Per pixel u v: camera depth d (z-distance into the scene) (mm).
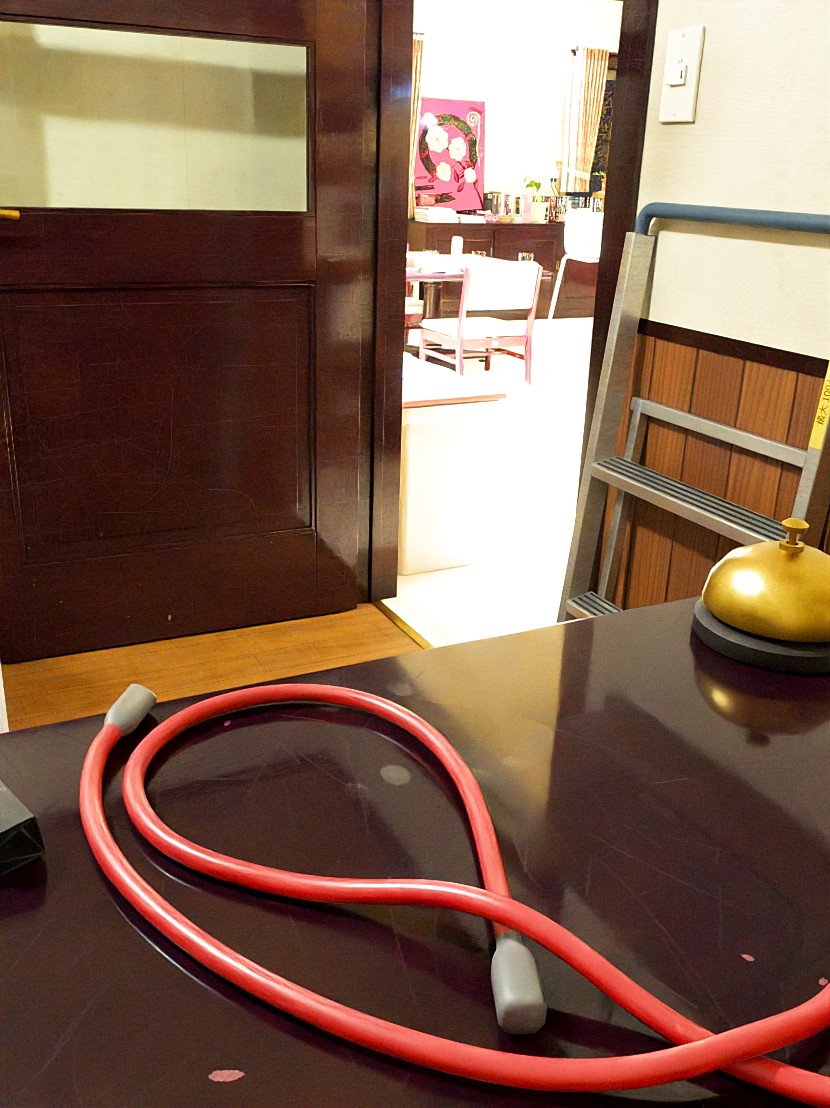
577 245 5159
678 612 558
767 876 350
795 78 1272
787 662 491
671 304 1523
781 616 489
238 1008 288
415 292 7562
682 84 1432
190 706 427
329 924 320
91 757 387
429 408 2817
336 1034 277
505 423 4814
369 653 2513
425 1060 267
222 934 315
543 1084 261
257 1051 274
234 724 431
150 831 350
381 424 2628
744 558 515
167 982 296
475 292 5300
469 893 307
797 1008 278
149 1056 271
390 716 431
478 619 2724
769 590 494
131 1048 273
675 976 305
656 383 1576
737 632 505
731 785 401
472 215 7786
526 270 5370
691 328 1493
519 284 5390
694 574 1558
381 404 2609
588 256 4964
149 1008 286
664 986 301
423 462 2876
